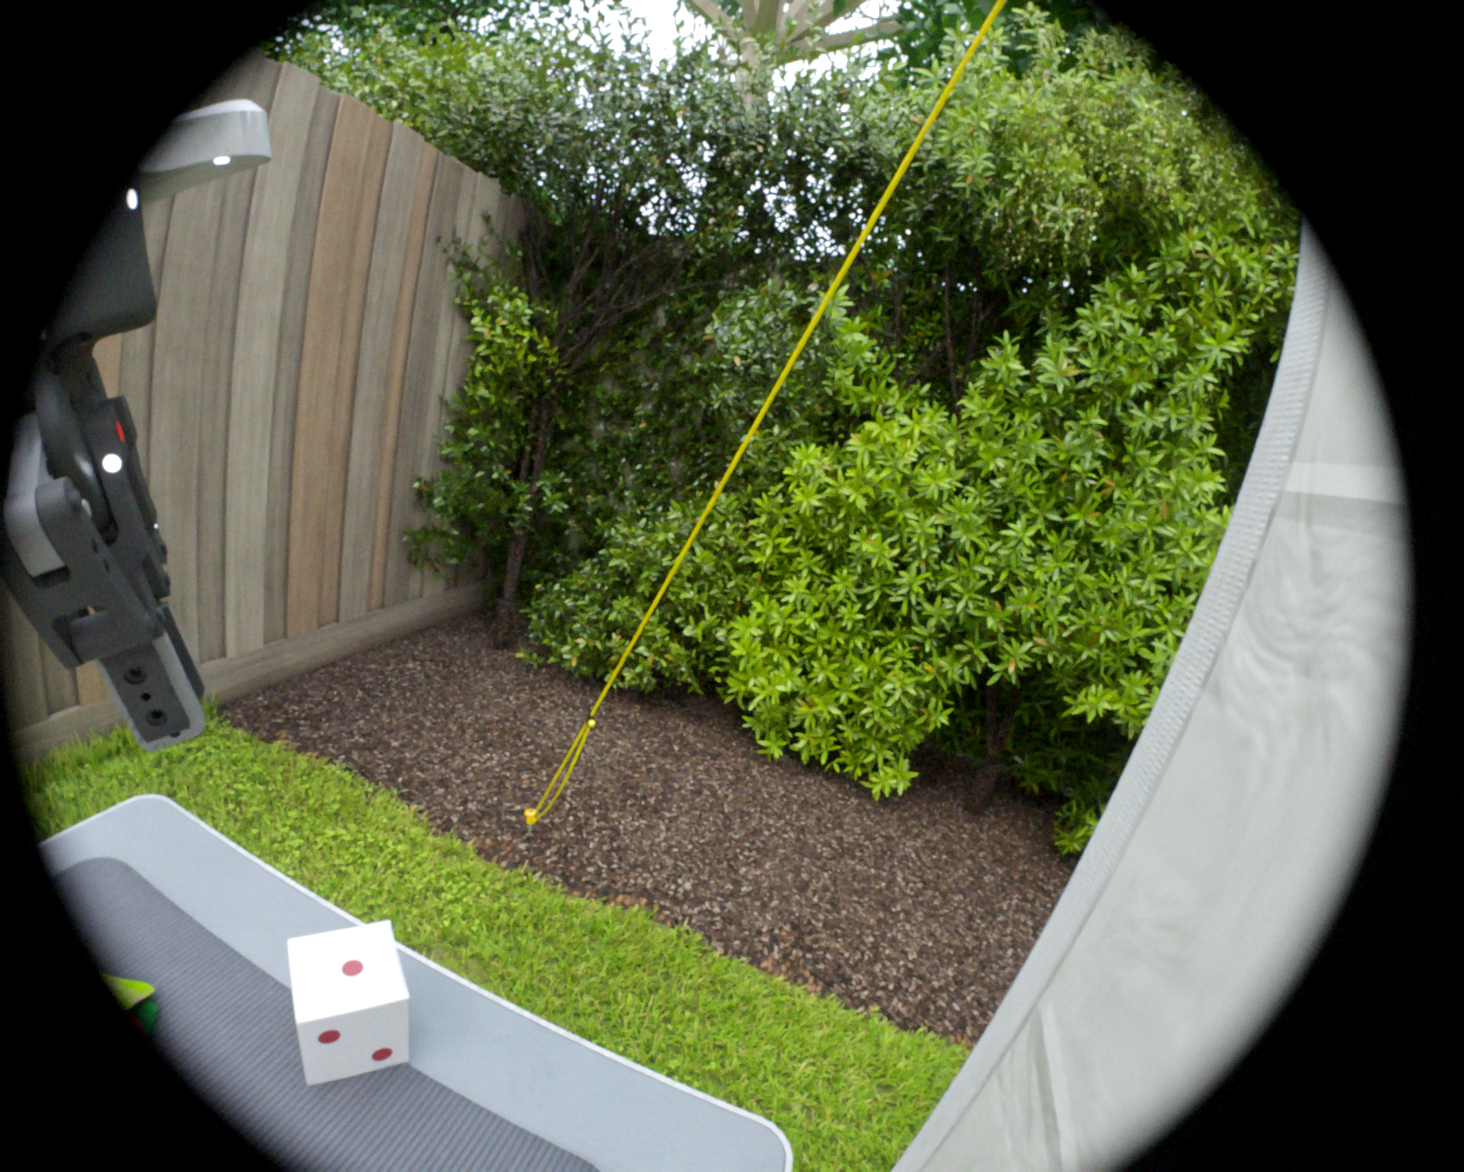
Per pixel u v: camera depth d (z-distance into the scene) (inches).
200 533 58.13
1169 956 9.71
